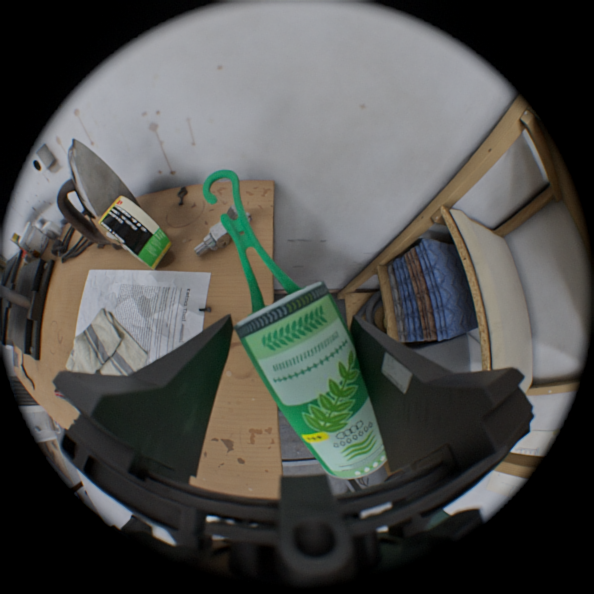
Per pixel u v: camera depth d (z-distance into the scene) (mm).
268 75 137
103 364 167
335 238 603
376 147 268
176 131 198
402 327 580
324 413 71
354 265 817
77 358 154
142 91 92
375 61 97
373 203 433
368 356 76
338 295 1156
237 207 107
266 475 169
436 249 439
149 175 270
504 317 250
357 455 68
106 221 133
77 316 188
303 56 106
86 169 96
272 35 67
